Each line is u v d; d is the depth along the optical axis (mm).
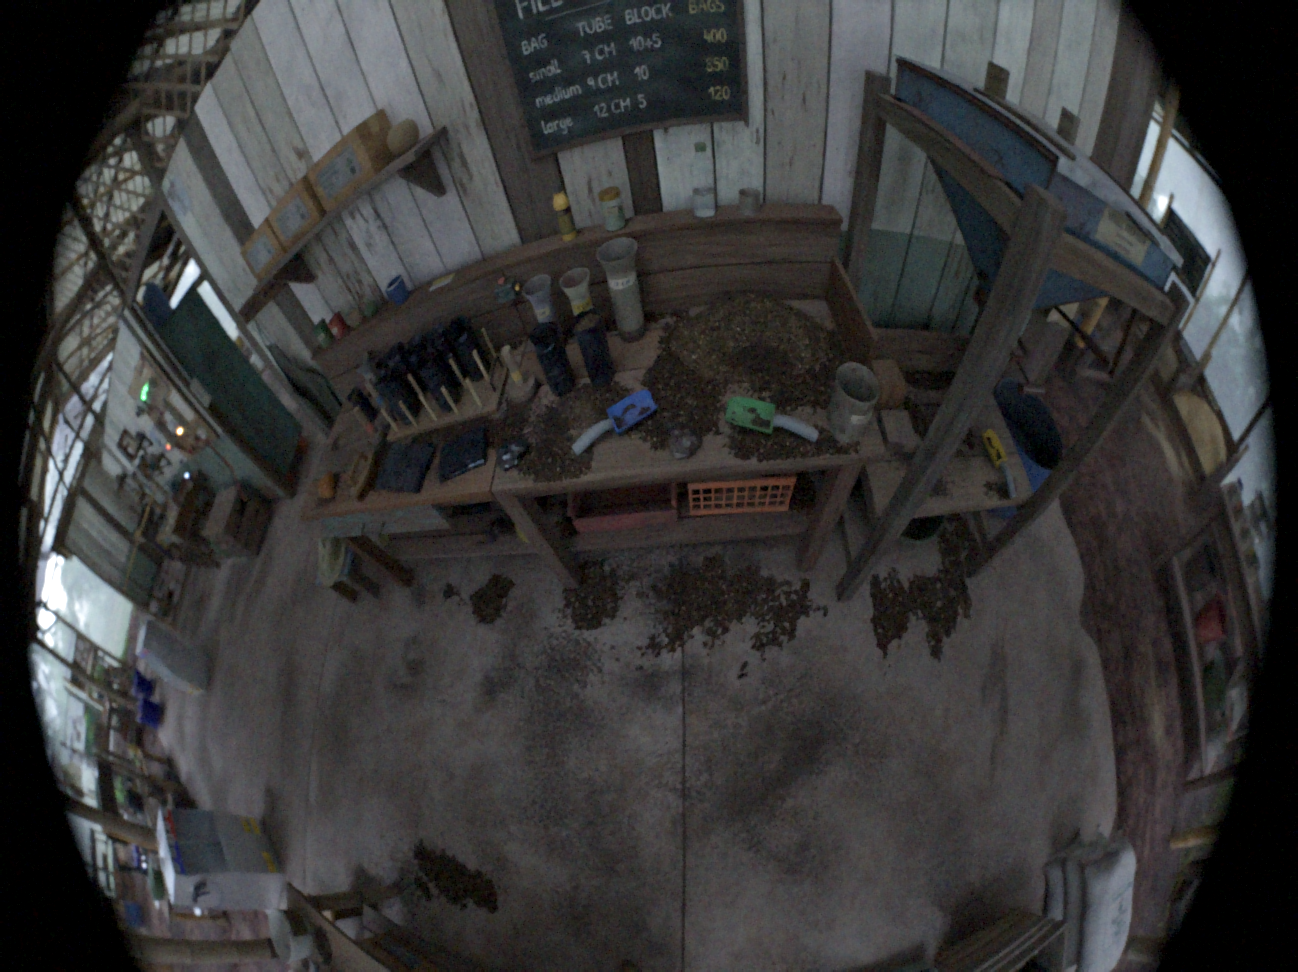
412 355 1079
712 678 1400
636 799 1248
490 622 1647
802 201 1003
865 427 854
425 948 859
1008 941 503
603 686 1455
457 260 1162
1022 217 310
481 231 1091
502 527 1614
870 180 805
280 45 366
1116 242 240
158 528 3061
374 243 1040
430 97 713
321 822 1260
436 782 1349
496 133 845
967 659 1187
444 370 1088
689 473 942
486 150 881
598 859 1163
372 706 1537
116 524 1993
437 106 740
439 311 1168
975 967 508
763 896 1013
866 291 1219
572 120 832
